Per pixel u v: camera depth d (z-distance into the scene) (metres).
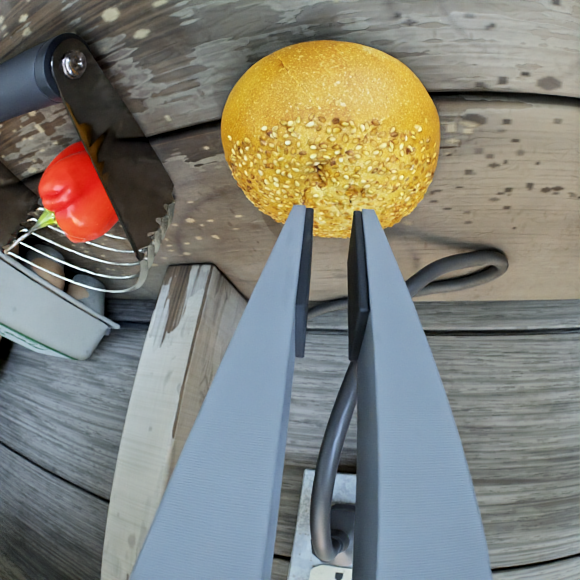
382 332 0.060
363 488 0.053
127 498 0.172
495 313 0.252
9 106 0.090
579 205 0.130
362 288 0.069
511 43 0.079
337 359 0.274
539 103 0.096
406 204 0.112
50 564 0.245
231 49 0.100
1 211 0.161
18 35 0.088
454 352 0.249
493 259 0.167
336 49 0.083
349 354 0.077
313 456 0.245
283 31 0.092
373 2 0.079
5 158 0.154
